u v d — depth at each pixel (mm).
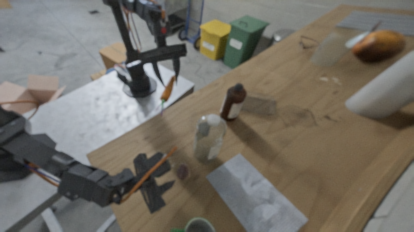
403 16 1208
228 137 690
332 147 662
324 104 796
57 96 1745
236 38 2195
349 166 619
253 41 2159
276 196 552
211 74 2419
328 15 1322
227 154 642
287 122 736
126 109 897
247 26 2084
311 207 538
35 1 3904
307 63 992
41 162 379
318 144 670
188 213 520
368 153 649
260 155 639
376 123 729
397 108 703
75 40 3010
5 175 680
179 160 627
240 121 742
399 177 515
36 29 3182
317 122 734
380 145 669
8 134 399
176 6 2888
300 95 836
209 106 803
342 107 783
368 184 520
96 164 624
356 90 845
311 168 611
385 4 1642
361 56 944
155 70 509
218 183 574
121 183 370
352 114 758
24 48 2794
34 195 640
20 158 384
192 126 728
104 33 3195
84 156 727
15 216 604
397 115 751
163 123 740
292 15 2061
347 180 590
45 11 3646
